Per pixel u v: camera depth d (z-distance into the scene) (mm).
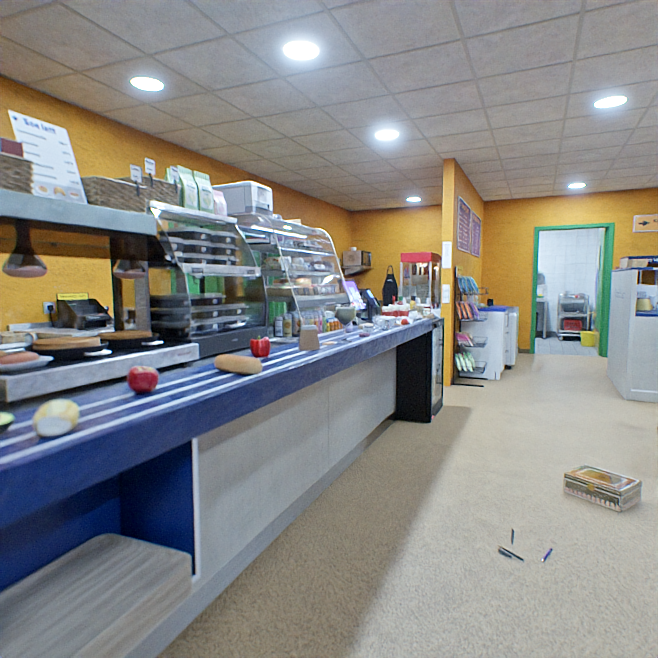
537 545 2272
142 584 1166
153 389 1373
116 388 1438
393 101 3743
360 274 9378
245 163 5618
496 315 6002
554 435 3876
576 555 2194
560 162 5736
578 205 7788
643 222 7454
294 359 1956
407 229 8927
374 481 2990
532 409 4661
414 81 3382
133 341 1808
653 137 4821
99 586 1162
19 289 3443
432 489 2873
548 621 1775
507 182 6809
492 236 8345
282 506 2392
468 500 2730
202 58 3026
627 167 6060
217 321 2354
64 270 3756
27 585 1169
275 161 5531
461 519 2513
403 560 2148
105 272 4104
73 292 3832
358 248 9346
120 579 1187
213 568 1888
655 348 4882
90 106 3843
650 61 3163
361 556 2180
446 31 2727
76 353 1553
